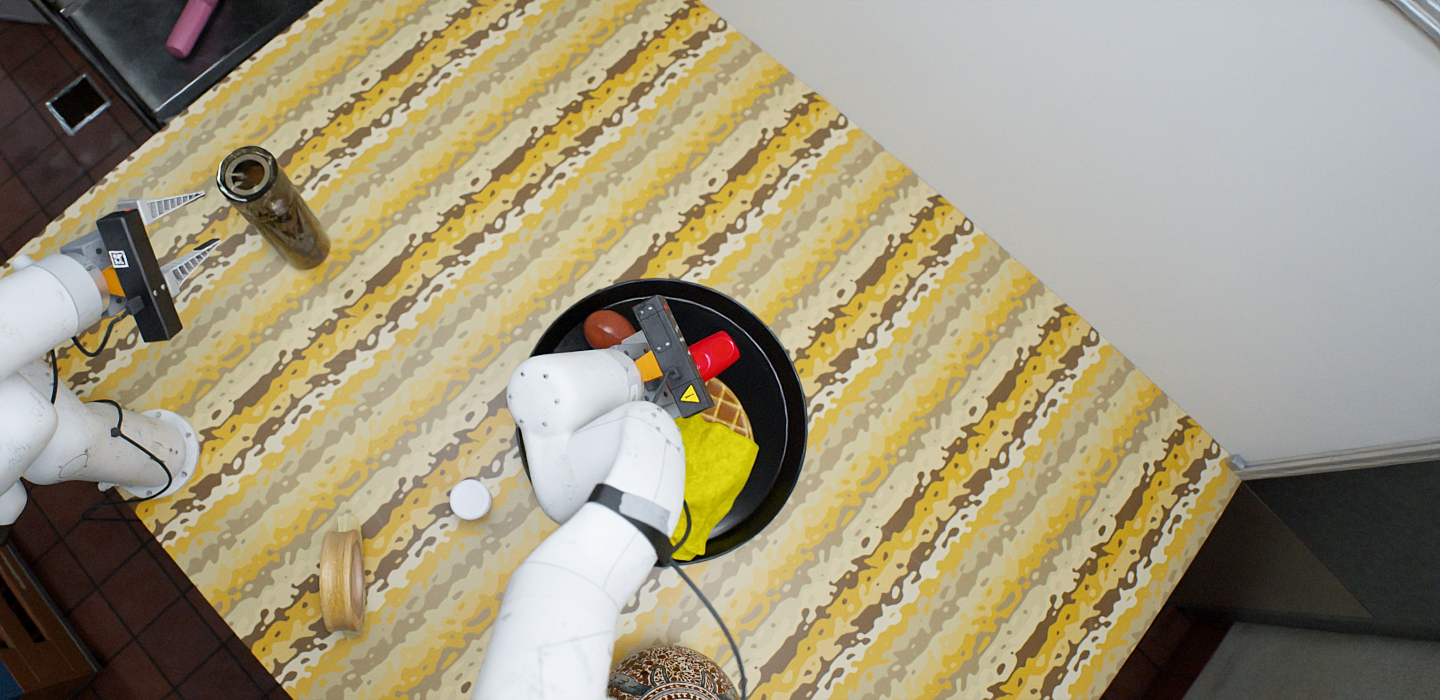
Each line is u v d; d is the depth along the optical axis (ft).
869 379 3.534
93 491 5.933
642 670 2.840
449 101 3.934
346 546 3.001
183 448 3.379
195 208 3.769
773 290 3.654
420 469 3.419
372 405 3.499
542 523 3.356
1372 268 2.280
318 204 3.774
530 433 2.223
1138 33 2.418
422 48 4.024
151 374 3.534
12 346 1.957
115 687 5.518
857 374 3.541
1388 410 2.561
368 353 3.566
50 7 3.755
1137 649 5.578
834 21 3.488
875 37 3.370
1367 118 1.998
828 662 3.188
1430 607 3.366
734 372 3.540
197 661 5.583
